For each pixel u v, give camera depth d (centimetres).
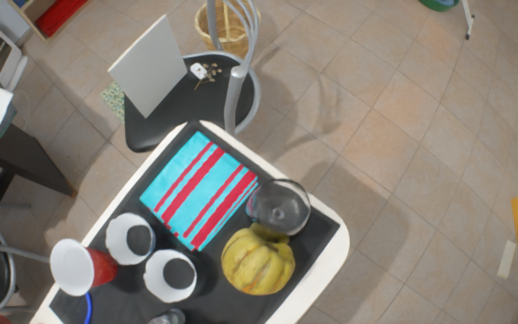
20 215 133.5
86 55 160.9
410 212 134.1
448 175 138.7
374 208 135.0
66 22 168.0
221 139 50.7
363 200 136.1
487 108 150.0
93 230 46.5
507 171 138.6
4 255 84.4
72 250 38.4
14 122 149.9
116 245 43.0
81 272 40.6
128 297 43.4
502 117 148.6
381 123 146.6
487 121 147.5
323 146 143.4
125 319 42.3
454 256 126.9
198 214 46.9
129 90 81.4
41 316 41.2
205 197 47.6
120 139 145.2
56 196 137.0
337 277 126.7
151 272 41.6
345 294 124.4
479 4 178.8
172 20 165.7
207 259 45.4
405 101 150.1
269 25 163.3
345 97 150.5
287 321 42.6
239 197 47.6
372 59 157.2
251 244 37.6
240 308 43.2
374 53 158.4
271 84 152.6
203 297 43.7
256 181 48.7
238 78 60.1
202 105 98.9
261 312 43.0
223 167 48.9
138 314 42.6
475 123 147.0
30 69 160.9
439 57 159.2
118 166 141.4
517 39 169.8
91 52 161.3
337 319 121.2
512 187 135.7
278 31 162.1
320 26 163.3
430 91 152.1
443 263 126.3
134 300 43.3
